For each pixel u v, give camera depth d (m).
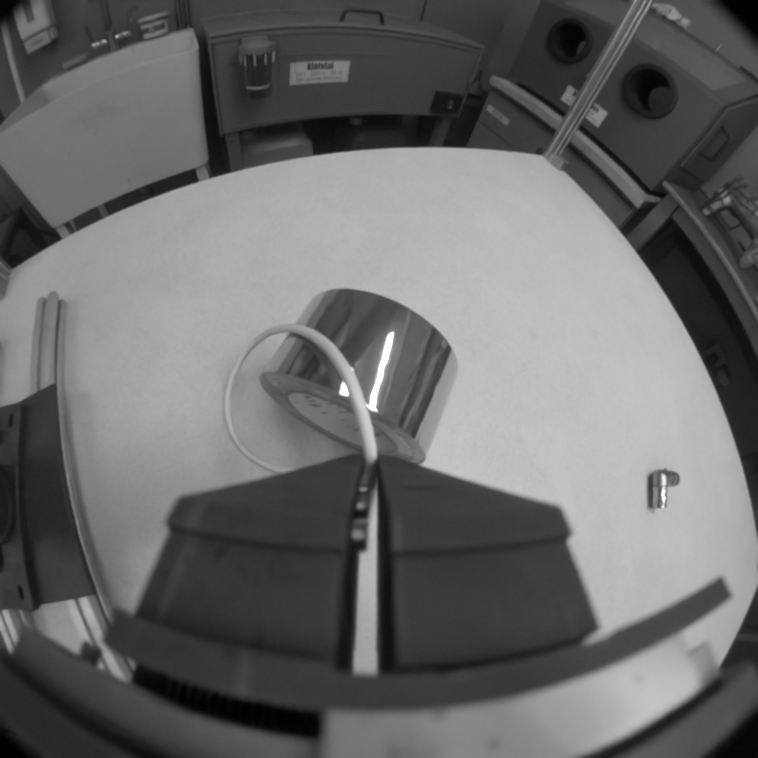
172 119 0.500
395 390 0.161
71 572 0.147
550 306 0.365
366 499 0.069
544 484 0.275
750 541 0.285
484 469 0.273
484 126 0.823
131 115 0.428
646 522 0.274
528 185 0.484
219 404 0.257
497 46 0.956
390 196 0.393
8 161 0.292
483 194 0.437
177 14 0.454
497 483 0.270
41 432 0.180
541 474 0.279
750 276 0.401
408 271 0.344
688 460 0.320
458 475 0.267
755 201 0.280
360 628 0.206
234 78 0.490
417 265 0.349
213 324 0.284
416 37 0.526
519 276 0.374
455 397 0.295
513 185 0.471
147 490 0.218
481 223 0.403
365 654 0.197
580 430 0.305
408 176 0.421
